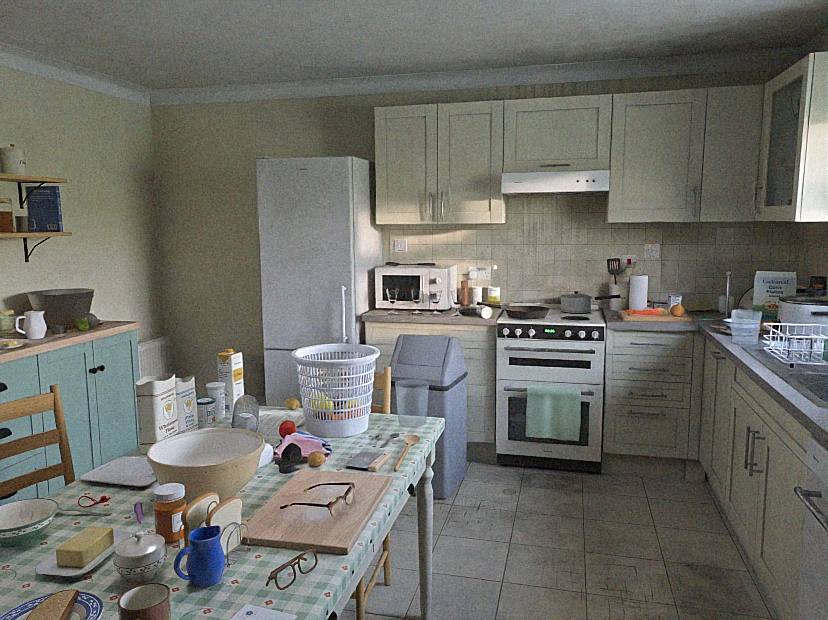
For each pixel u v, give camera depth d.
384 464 1.923
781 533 2.228
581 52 3.677
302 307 3.955
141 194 4.671
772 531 2.325
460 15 2.985
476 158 3.916
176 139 4.728
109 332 3.545
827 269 3.392
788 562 2.156
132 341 3.761
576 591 2.604
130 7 2.861
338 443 2.106
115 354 3.637
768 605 2.516
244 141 4.602
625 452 3.680
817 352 2.634
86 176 4.149
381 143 4.037
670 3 2.865
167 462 1.731
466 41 3.420
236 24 3.102
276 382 4.070
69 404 3.319
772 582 2.291
